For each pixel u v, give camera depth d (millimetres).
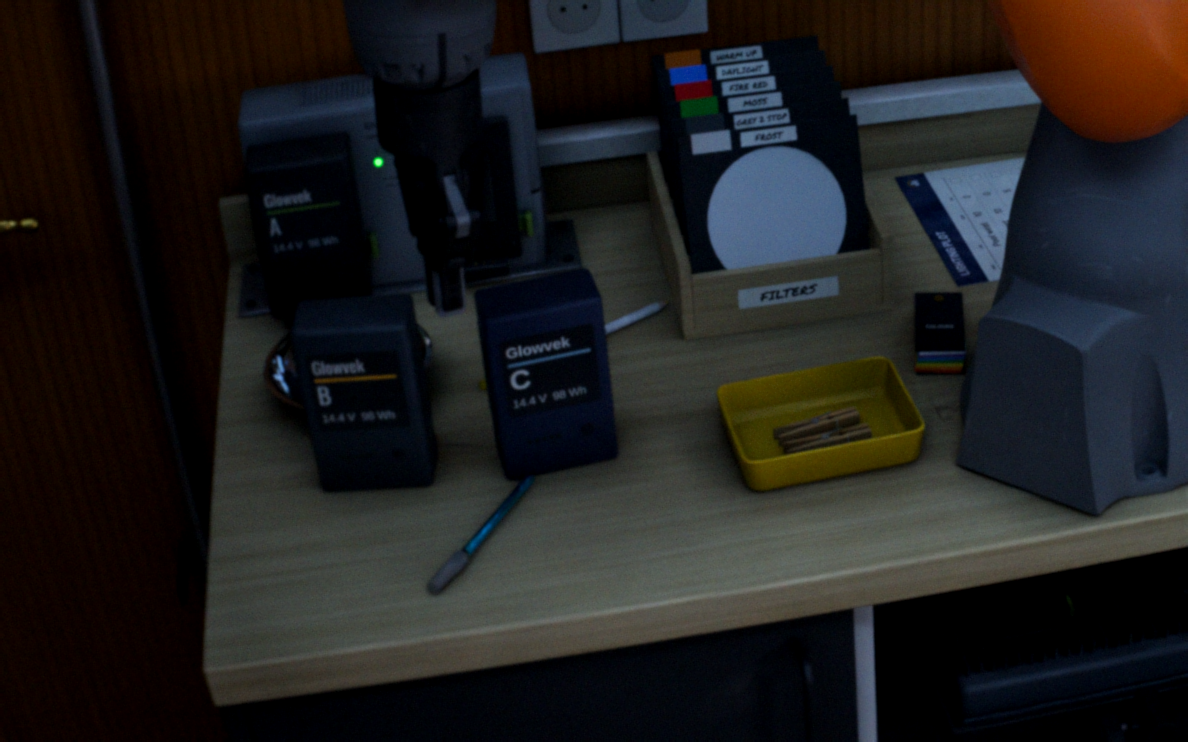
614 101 1875
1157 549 1526
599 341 1494
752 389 1594
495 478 1527
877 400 1625
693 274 1678
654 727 1495
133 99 1718
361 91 1687
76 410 1855
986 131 1979
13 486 1872
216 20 1708
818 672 1514
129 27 1683
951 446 1580
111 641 2002
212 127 1758
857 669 1552
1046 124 1521
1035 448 1502
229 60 1731
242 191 1799
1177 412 1522
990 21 1954
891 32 1927
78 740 2053
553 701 1453
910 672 1919
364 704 1402
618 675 1458
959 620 1884
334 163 1614
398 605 1394
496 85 1701
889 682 1906
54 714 2026
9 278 1762
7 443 1847
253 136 1644
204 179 1781
